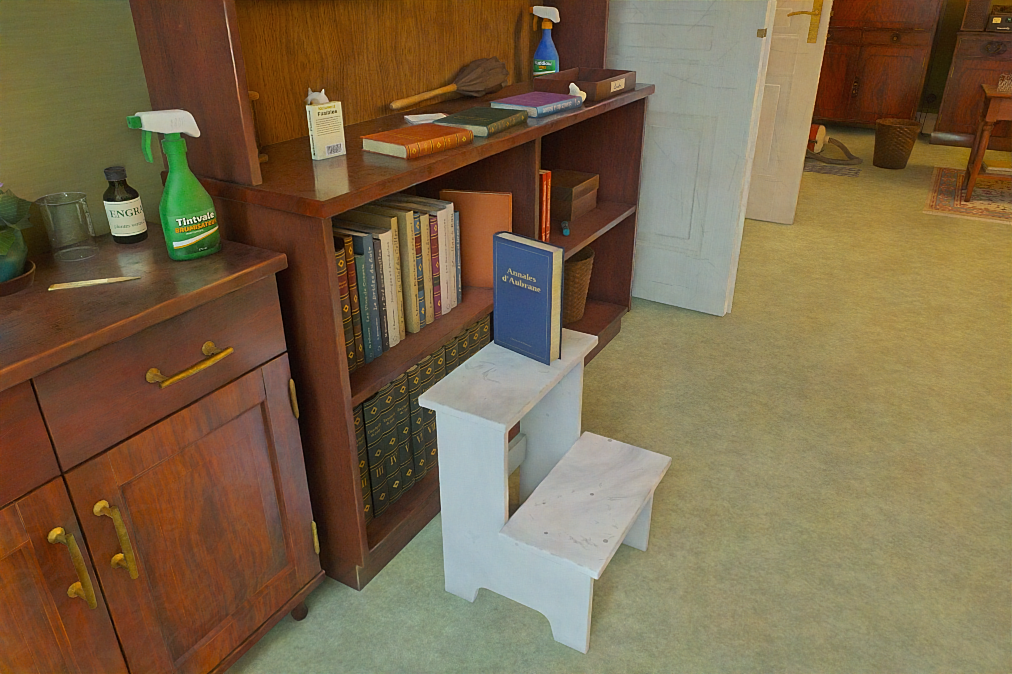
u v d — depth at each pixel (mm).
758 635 1497
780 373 2463
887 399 2314
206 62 1191
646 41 2604
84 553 1009
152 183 1364
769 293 3067
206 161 1286
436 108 1941
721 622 1527
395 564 1676
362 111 1766
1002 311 2905
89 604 992
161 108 1290
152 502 1091
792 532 1770
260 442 1265
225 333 1136
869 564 1675
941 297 3028
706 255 2785
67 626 1011
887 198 4325
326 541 1570
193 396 1110
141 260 1161
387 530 1613
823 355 2577
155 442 1069
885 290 3094
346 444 1402
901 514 1828
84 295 1037
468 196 1765
